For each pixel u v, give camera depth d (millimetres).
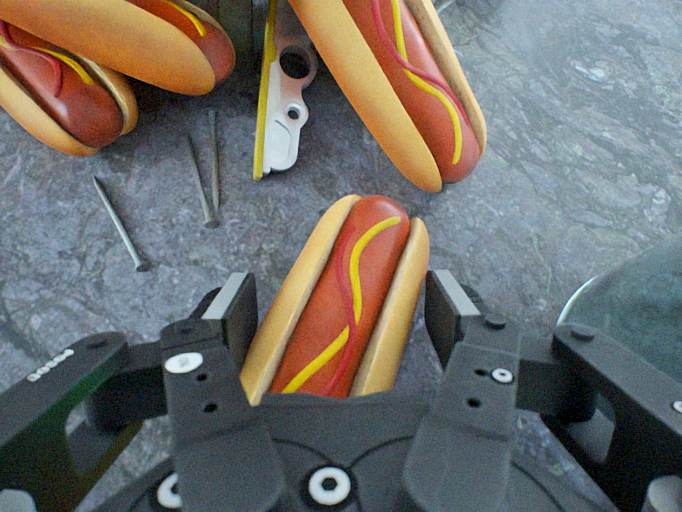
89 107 156
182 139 186
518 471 60
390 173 184
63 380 80
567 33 222
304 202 176
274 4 169
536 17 226
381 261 136
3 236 165
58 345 150
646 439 72
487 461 51
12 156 179
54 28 144
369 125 161
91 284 159
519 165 188
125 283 160
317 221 173
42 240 165
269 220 173
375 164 185
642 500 73
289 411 73
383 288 136
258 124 169
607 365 84
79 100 155
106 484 134
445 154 161
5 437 66
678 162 193
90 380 83
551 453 143
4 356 148
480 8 227
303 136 189
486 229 175
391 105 150
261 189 178
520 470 60
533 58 214
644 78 212
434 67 154
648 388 76
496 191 183
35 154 180
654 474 70
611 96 206
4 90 158
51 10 140
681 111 205
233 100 196
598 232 177
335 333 125
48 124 155
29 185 174
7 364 147
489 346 91
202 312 119
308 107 196
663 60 217
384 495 56
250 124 191
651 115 203
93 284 159
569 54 216
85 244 165
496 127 196
